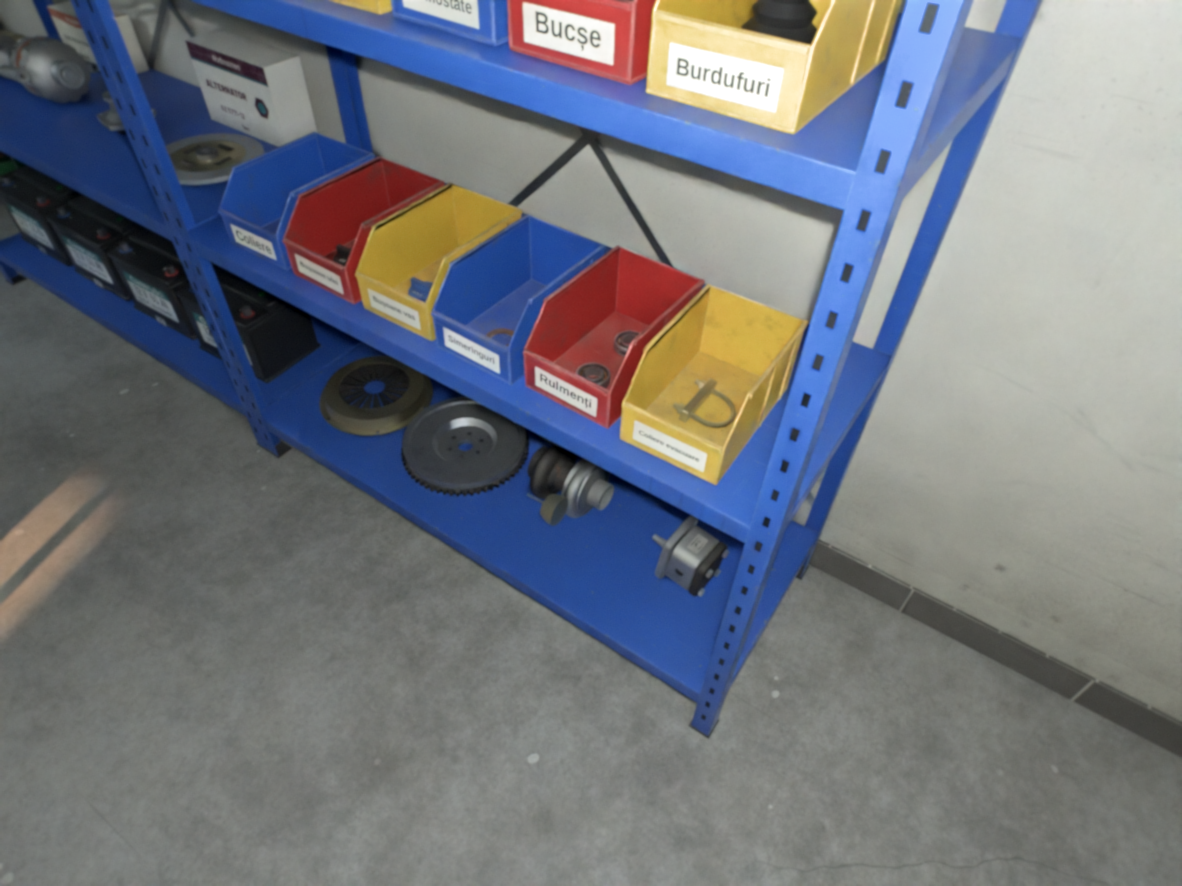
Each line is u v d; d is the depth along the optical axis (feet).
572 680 4.566
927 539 4.499
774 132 2.095
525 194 4.677
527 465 5.274
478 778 4.142
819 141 2.062
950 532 4.367
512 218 3.922
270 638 4.702
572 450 3.429
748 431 3.274
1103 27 2.647
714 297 3.538
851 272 2.098
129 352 6.611
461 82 2.521
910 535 4.558
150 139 3.981
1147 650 4.065
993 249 3.302
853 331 2.291
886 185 1.902
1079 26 2.684
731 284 4.226
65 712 4.331
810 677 4.628
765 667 4.666
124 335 6.227
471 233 4.290
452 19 2.553
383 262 3.951
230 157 5.013
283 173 4.478
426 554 5.188
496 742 4.285
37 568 5.012
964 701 4.548
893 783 4.192
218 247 4.363
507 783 4.128
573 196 4.515
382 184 4.439
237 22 5.367
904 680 4.633
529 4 2.349
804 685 4.589
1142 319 3.124
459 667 4.603
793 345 3.313
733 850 3.925
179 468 5.674
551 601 4.504
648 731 4.358
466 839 3.923
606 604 4.497
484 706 4.433
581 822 3.998
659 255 4.353
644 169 4.108
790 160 2.018
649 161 4.059
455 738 4.294
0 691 4.407
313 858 3.838
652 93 2.261
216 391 5.734
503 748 4.263
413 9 2.629
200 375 5.837
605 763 4.221
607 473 4.947
